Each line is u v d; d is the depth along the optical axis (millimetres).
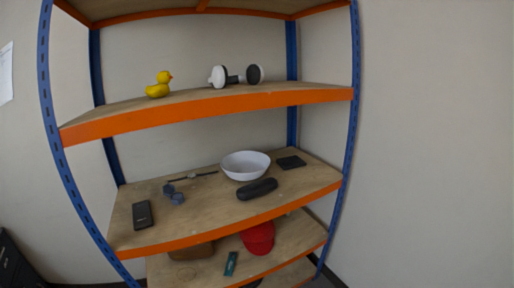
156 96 462
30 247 446
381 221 628
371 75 578
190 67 696
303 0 583
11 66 257
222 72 526
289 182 704
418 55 388
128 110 322
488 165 220
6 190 339
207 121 801
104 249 357
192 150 811
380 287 605
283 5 656
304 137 1026
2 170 316
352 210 779
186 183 720
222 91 479
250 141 926
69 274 624
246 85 642
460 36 228
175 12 585
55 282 558
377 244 646
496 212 171
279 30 803
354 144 724
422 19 324
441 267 337
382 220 623
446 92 334
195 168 843
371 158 654
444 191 375
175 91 650
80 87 509
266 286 904
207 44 693
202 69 720
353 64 577
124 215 521
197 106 377
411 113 467
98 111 398
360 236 739
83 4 288
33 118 413
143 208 542
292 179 722
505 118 150
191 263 719
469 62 232
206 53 705
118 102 556
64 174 272
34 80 372
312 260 1121
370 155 656
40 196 490
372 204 670
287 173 766
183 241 464
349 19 579
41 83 196
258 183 636
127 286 843
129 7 450
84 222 317
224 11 665
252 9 709
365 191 700
